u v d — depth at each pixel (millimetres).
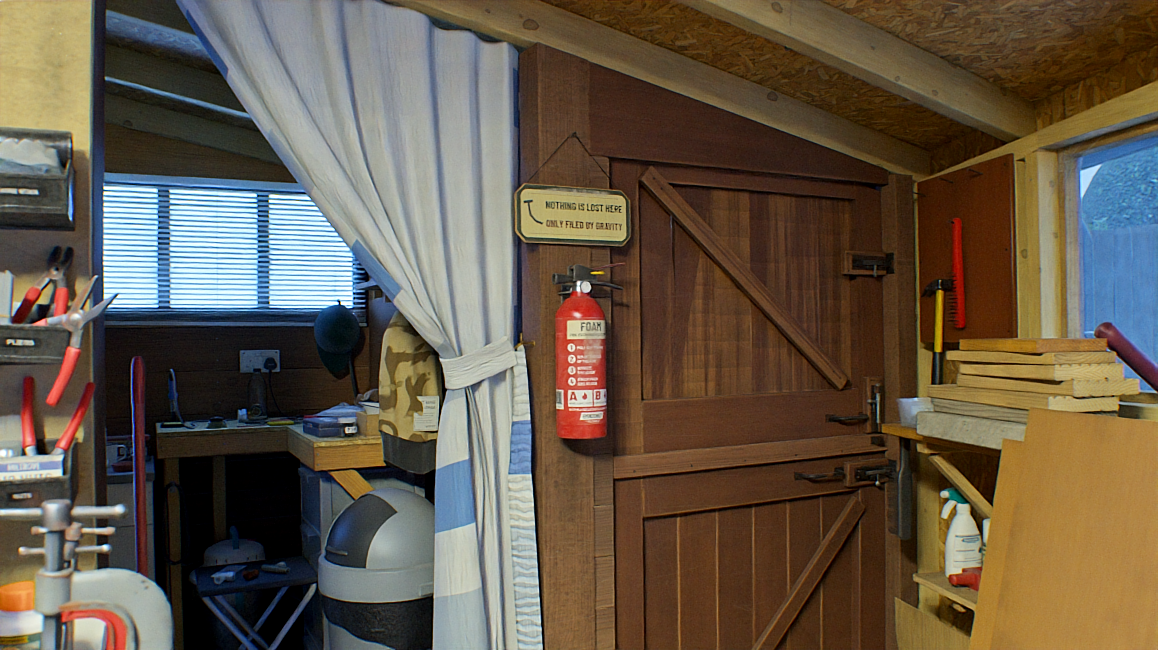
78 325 990
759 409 2204
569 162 1924
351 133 1765
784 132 2211
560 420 1835
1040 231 1906
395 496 2410
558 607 1900
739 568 2203
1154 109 1580
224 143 3307
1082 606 1239
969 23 1709
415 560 2314
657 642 2089
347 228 1722
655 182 2046
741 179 2187
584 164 1941
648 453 2041
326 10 1739
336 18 1751
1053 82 1902
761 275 2245
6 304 999
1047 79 1892
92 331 1225
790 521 2281
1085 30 1655
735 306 2206
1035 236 1920
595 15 1944
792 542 2284
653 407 2060
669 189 2064
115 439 3038
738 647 2200
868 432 2350
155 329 3213
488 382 1871
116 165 3168
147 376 3199
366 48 1793
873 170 2353
